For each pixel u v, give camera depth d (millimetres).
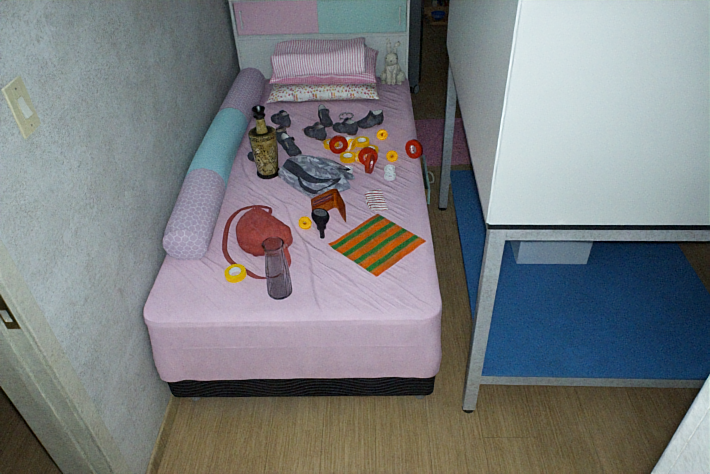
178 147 2218
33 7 1276
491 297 1682
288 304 1756
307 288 1804
